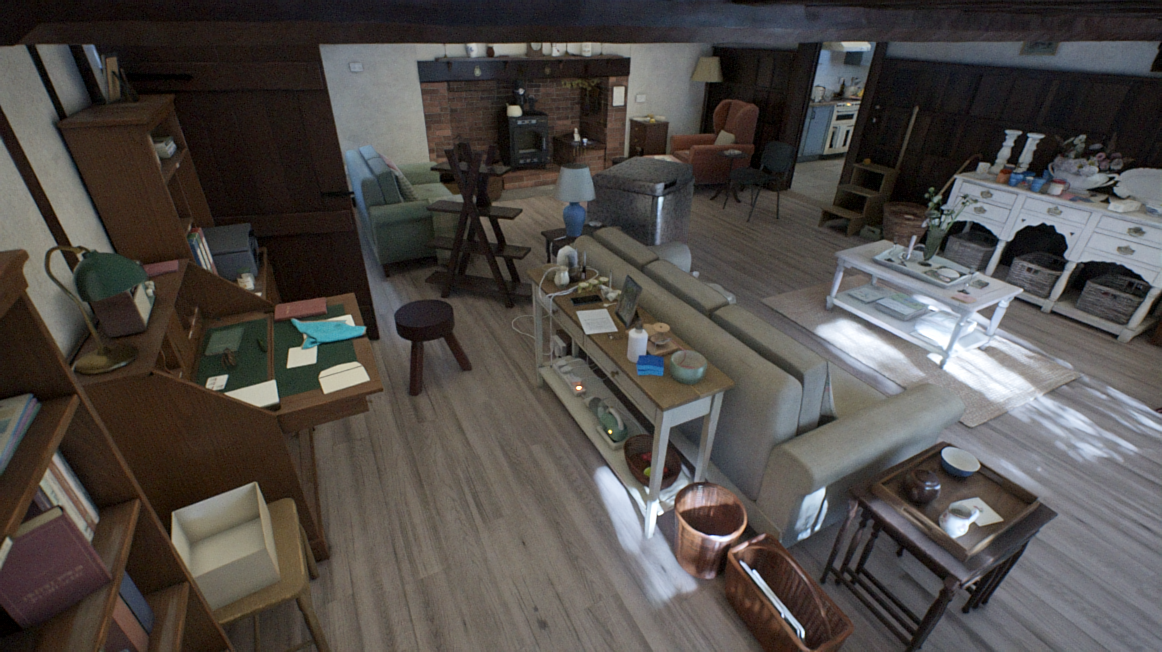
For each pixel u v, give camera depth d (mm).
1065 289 4346
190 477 1785
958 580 1586
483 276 4654
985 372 3458
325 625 1972
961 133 4964
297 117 2920
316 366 2106
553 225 5832
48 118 1908
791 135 6781
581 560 2225
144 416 1628
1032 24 2661
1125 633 1991
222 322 2394
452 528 2354
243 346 2224
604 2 1629
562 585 2125
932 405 2178
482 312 4085
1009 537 1712
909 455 2289
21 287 900
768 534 2044
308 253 3304
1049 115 4359
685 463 2722
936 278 3521
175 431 1692
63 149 1968
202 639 1416
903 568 2215
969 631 1988
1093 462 2773
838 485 2078
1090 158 4053
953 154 5062
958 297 3296
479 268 4802
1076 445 2884
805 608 1932
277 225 3158
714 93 7728
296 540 1767
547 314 4073
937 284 3455
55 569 908
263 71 2761
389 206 4340
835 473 1901
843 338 3804
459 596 2078
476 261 4939
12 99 1693
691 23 1795
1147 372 3508
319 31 1354
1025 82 4453
